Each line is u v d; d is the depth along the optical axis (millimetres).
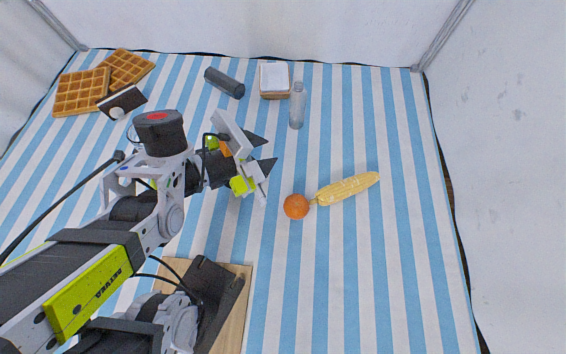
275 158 440
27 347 129
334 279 472
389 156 592
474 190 485
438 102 624
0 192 562
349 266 482
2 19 585
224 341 423
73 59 758
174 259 484
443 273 475
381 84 696
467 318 441
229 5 601
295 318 444
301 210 485
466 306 450
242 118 648
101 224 226
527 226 364
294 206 486
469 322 438
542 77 361
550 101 349
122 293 466
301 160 590
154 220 244
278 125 637
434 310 447
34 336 132
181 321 300
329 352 421
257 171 387
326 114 651
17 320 124
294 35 666
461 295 458
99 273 170
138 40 745
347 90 688
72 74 688
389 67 726
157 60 751
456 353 419
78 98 653
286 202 495
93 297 166
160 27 685
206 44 736
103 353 217
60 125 645
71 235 199
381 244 500
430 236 506
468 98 510
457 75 559
